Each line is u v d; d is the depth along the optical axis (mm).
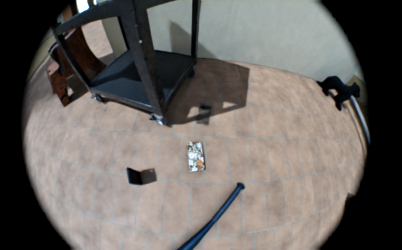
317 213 477
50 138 658
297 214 500
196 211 536
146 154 674
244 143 734
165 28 938
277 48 1010
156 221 499
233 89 976
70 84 991
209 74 1062
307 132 794
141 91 663
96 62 940
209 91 949
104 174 592
